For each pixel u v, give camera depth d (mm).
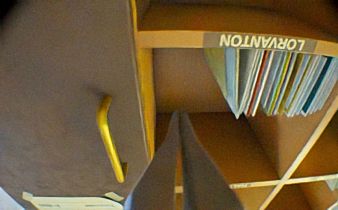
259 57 223
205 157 95
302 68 228
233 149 466
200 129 522
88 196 349
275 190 427
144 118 242
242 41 190
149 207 75
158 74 488
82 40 159
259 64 225
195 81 509
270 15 298
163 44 189
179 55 457
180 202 673
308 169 419
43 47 159
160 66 474
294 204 662
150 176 86
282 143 389
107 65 178
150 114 326
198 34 184
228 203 76
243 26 207
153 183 83
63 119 219
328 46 194
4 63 163
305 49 197
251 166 427
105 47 166
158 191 80
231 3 379
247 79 238
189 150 98
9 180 304
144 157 278
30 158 265
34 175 295
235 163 433
